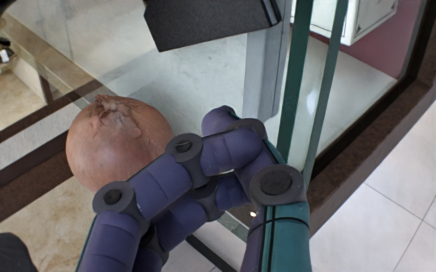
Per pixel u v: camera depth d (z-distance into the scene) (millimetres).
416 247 1402
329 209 337
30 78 1540
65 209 1861
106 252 100
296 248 97
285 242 98
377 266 1589
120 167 280
